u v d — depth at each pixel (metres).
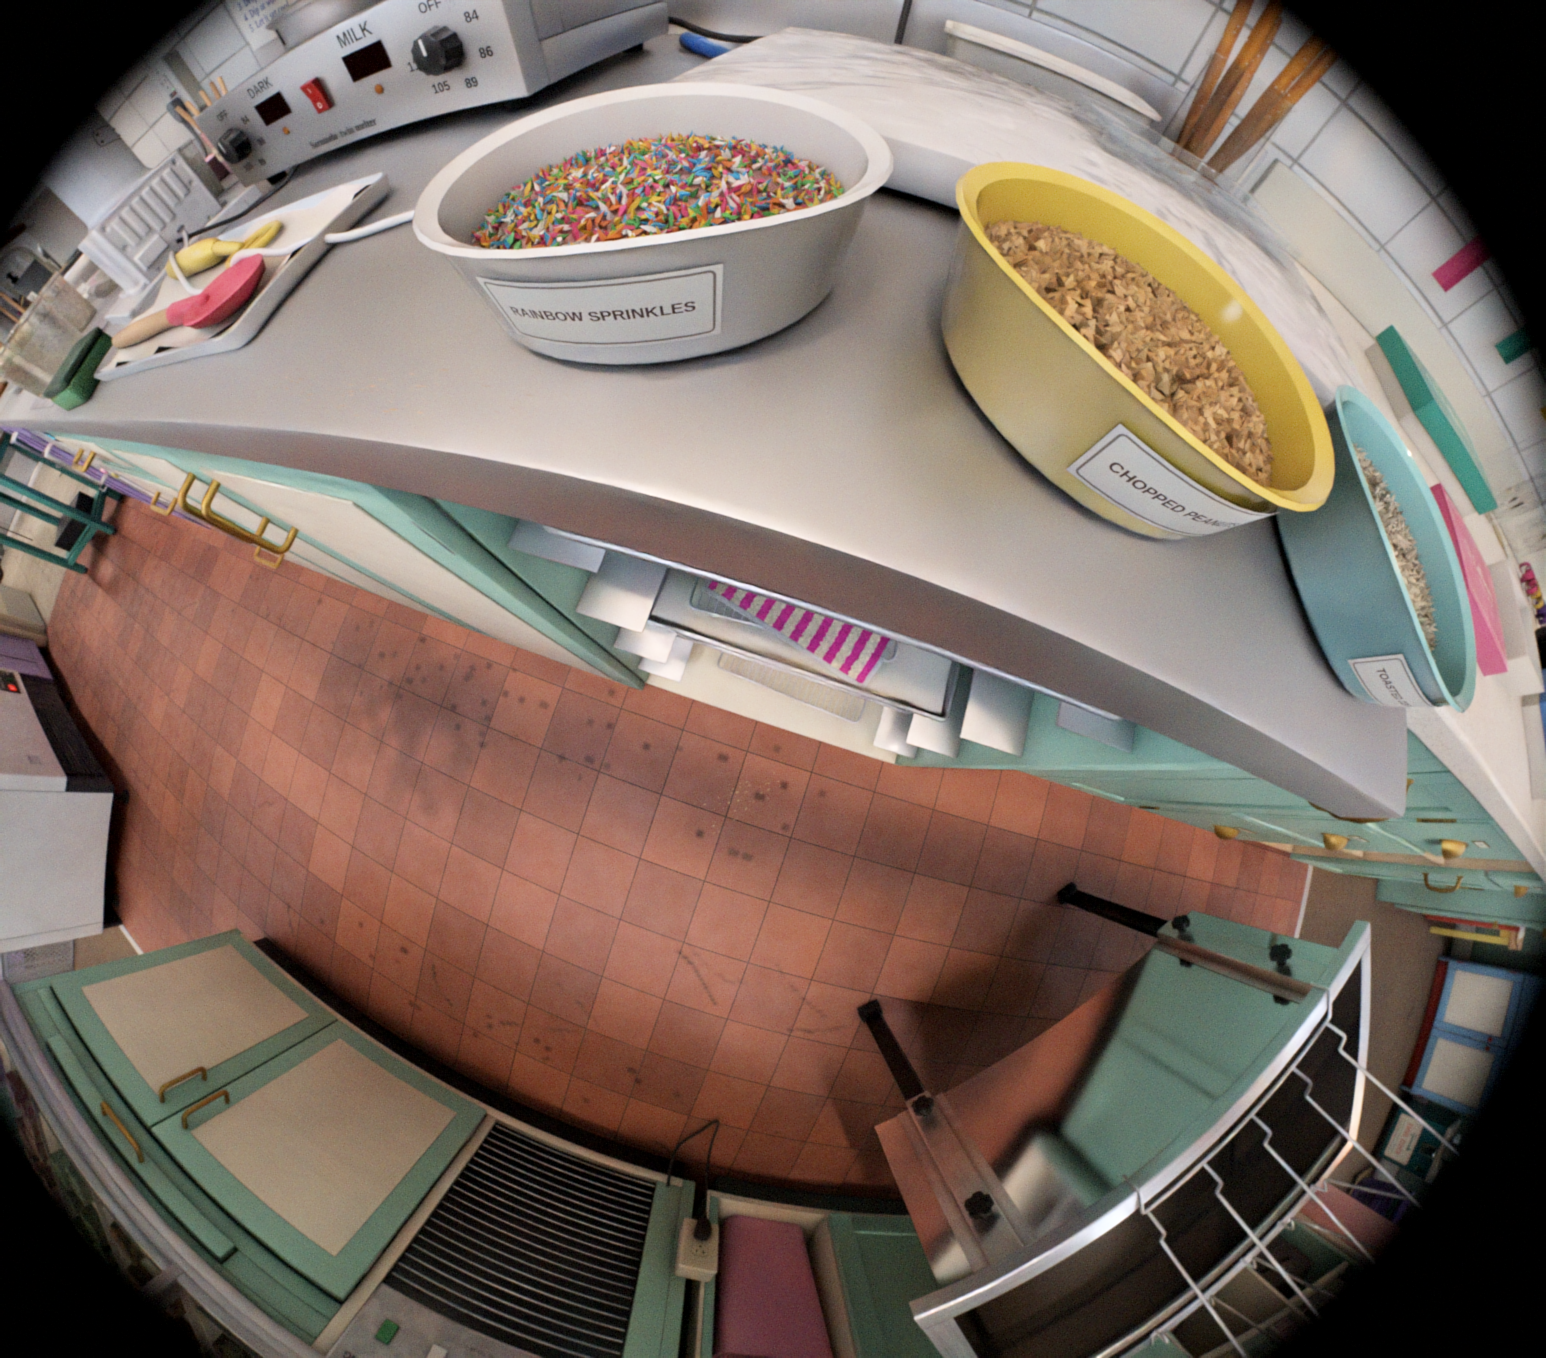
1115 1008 0.526
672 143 0.098
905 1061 0.673
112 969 0.362
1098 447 0.079
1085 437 0.080
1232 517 0.073
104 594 1.056
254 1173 0.270
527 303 0.082
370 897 0.895
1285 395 0.076
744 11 0.187
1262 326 0.075
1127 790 0.720
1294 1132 0.276
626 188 0.089
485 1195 0.495
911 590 0.105
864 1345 0.317
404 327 0.116
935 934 0.904
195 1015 0.446
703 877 0.928
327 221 0.133
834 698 0.878
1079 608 0.098
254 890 0.876
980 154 0.105
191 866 0.872
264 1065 0.472
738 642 0.619
